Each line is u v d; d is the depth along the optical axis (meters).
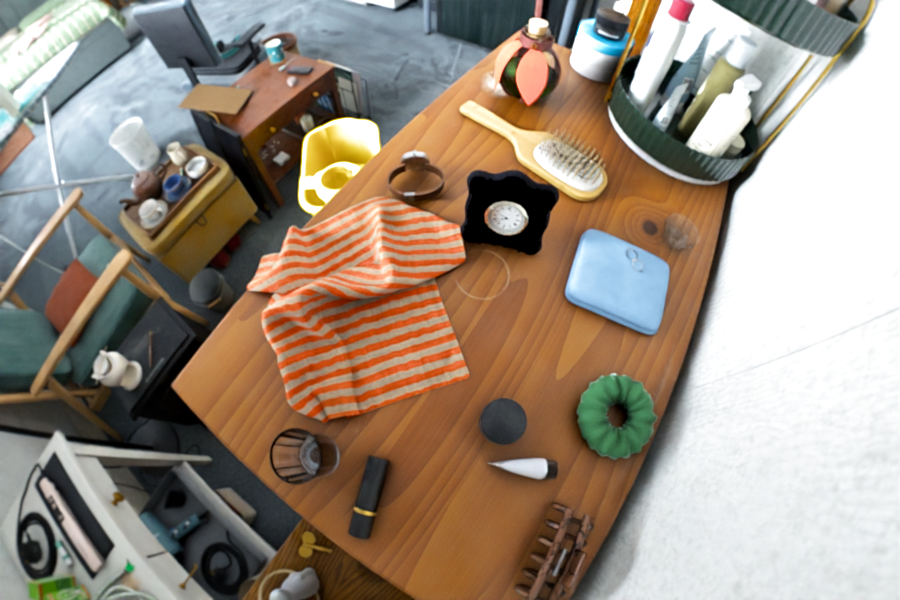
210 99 1.391
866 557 0.082
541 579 0.243
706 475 0.234
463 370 0.347
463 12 2.240
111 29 2.391
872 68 0.200
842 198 0.213
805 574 0.106
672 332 0.366
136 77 2.465
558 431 0.324
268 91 1.494
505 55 0.456
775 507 0.152
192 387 0.330
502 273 0.392
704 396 0.304
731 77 0.365
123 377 0.946
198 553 0.949
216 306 1.489
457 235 0.398
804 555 0.114
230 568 0.940
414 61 2.372
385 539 0.281
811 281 0.222
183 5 1.155
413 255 0.383
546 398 0.337
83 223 1.780
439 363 0.349
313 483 0.299
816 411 0.162
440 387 0.341
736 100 0.348
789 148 0.340
